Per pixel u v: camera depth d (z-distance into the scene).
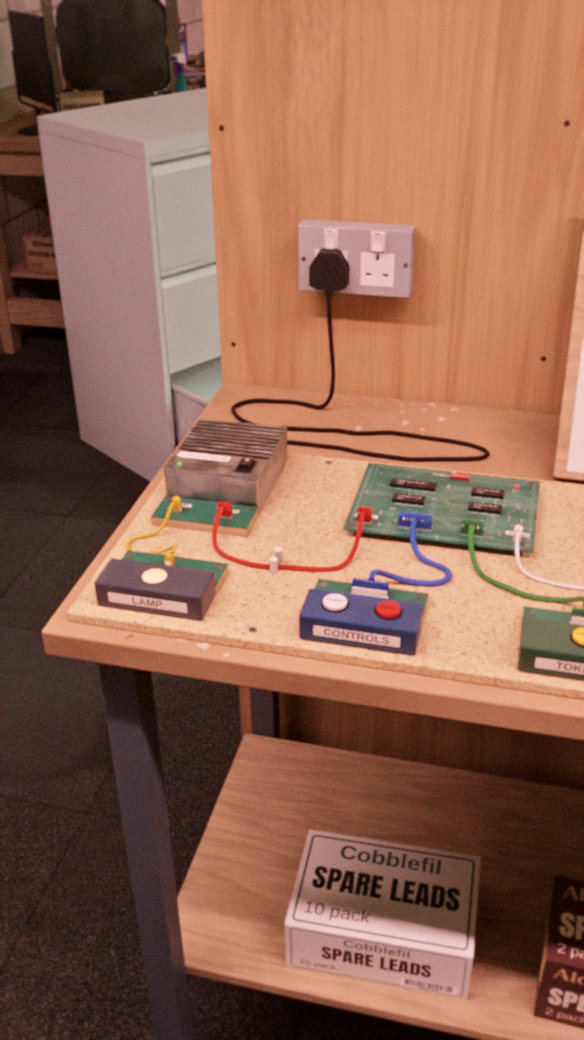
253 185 1.312
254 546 1.081
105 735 2.134
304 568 1.037
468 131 1.212
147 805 1.128
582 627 0.907
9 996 1.631
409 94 1.207
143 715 1.064
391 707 0.921
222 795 1.609
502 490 1.138
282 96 1.245
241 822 1.561
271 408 1.392
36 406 3.495
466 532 1.066
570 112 1.173
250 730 1.837
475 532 1.063
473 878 1.357
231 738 2.121
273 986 1.328
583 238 1.192
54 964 1.679
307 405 1.389
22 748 2.106
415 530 1.056
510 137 1.204
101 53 3.633
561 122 1.181
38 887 1.811
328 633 0.932
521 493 1.141
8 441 3.278
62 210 2.836
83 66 3.679
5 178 3.767
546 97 1.171
